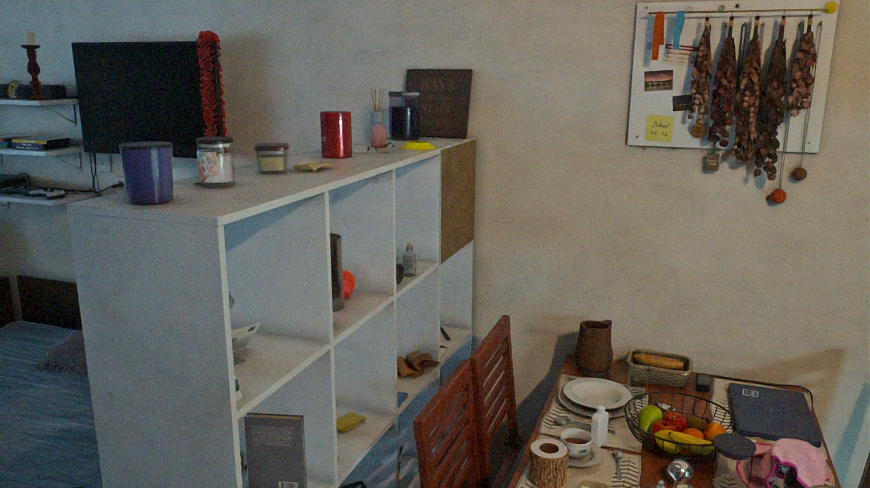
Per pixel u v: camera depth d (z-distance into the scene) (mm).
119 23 2967
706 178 2297
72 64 3106
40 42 3140
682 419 1946
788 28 2101
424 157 2046
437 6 2475
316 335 1593
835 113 2126
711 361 2430
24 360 3019
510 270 2611
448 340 2565
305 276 1566
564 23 2339
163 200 1269
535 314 2617
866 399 2284
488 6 2413
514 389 2455
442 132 2508
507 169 2524
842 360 2282
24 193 3114
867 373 2264
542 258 2556
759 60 2097
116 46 2852
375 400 2024
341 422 1949
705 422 2072
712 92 2214
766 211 2257
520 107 2456
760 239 2283
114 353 1314
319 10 2635
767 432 1970
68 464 2231
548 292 2579
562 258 2530
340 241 1766
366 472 2096
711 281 2367
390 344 1962
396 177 2241
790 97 2088
